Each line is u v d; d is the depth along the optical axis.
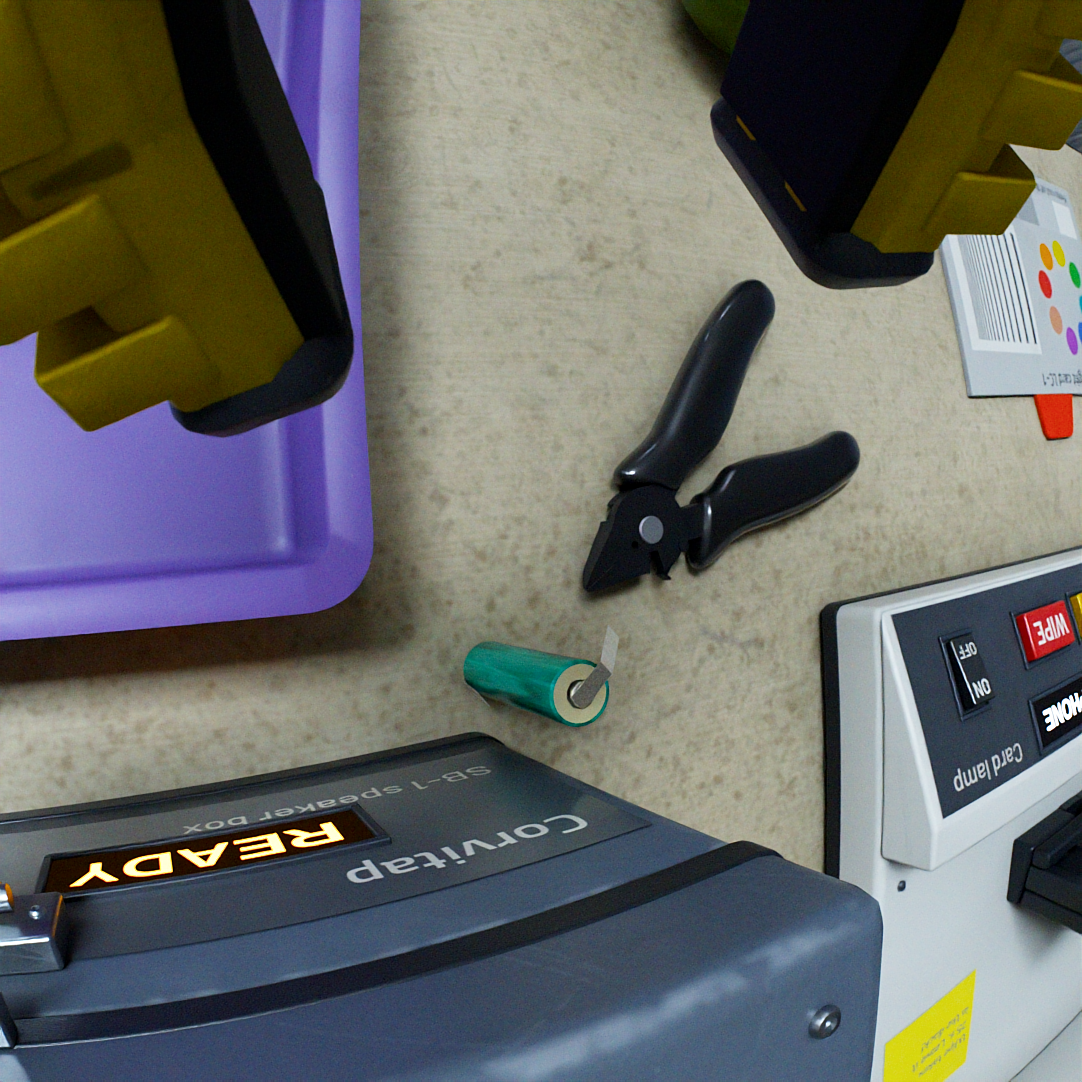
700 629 0.249
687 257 0.251
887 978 0.250
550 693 0.171
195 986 0.087
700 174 0.255
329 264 0.053
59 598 0.136
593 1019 0.078
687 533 0.236
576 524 0.231
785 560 0.265
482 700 0.206
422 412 0.212
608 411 0.236
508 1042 0.075
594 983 0.085
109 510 0.173
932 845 0.226
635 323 0.241
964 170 0.051
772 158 0.060
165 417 0.179
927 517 0.301
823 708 0.272
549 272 0.229
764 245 0.267
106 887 0.115
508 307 0.223
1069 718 0.272
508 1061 0.073
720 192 0.259
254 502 0.189
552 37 0.232
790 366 0.269
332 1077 0.069
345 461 0.162
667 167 0.249
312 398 0.054
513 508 0.222
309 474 0.172
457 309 0.216
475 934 0.100
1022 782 0.249
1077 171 0.404
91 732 0.172
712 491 0.241
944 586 0.277
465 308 0.217
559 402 0.229
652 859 0.119
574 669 0.174
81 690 0.171
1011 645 0.269
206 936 0.101
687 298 0.250
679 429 0.233
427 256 0.213
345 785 0.173
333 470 0.161
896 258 0.059
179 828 0.149
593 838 0.130
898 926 0.252
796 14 0.050
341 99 0.162
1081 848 0.299
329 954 0.097
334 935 0.103
